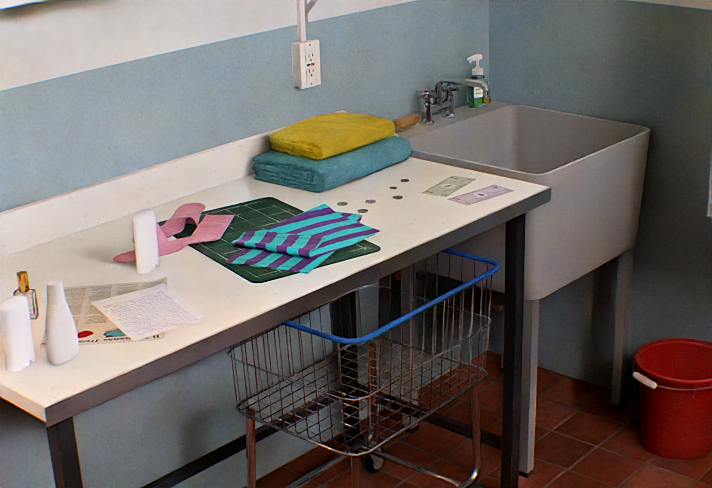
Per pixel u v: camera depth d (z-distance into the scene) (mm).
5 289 2262
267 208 2670
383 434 3442
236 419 3108
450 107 3400
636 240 3437
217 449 3011
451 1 3419
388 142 2926
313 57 2990
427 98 3316
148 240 2308
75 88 2511
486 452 3319
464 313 3803
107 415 2770
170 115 2727
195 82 2762
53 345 1919
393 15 3240
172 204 2729
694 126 3206
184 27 2701
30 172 2470
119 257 2404
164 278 2276
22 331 1912
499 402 3602
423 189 2777
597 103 3398
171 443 2947
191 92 2759
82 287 2260
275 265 2328
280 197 2753
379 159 2879
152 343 2012
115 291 2236
